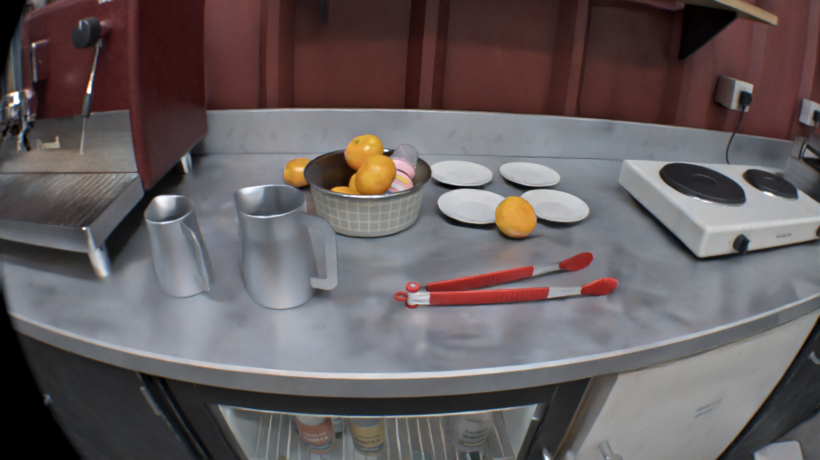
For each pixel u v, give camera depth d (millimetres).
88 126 473
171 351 356
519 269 547
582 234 691
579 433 613
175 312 413
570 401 551
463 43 944
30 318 299
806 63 1109
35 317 306
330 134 913
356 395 398
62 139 466
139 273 459
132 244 514
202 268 415
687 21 936
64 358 355
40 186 435
